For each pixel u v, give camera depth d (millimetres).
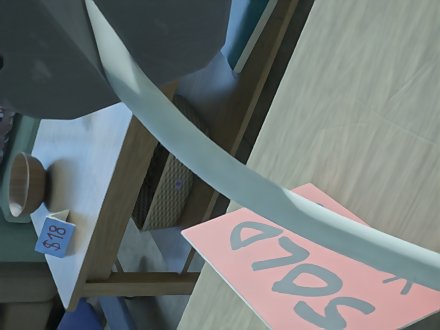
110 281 1992
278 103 433
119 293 2018
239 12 1903
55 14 125
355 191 374
